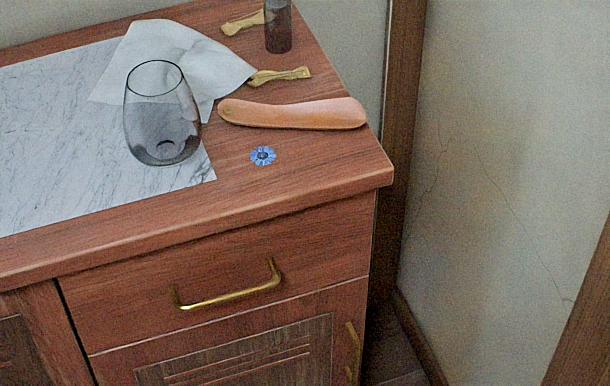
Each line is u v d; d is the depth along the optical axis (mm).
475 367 1548
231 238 993
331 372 1298
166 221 932
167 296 1030
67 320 1000
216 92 1060
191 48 1115
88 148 1005
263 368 1214
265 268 1055
